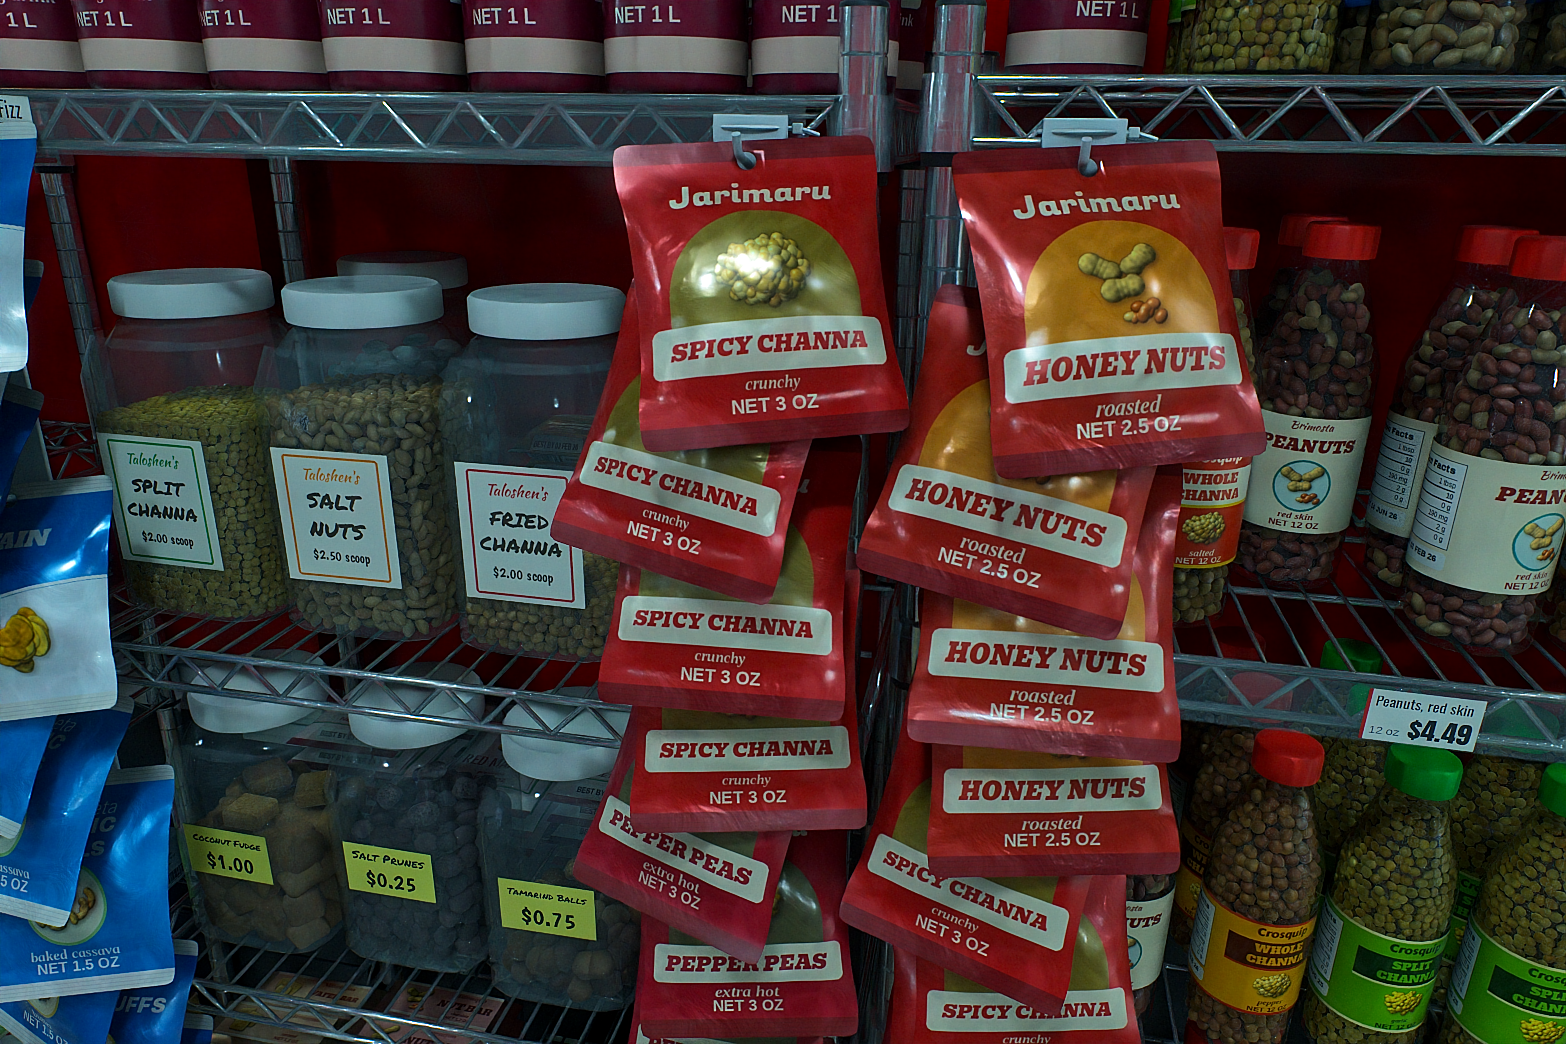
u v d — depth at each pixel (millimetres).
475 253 981
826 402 501
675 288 487
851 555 586
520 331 657
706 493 512
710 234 492
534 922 795
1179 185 486
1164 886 692
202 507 736
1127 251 461
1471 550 569
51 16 658
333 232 1004
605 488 537
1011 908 553
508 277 982
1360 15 573
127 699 719
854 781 570
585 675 1112
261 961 1365
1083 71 607
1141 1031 723
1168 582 512
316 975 1294
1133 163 485
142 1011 781
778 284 488
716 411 493
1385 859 652
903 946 582
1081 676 501
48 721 672
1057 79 500
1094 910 589
